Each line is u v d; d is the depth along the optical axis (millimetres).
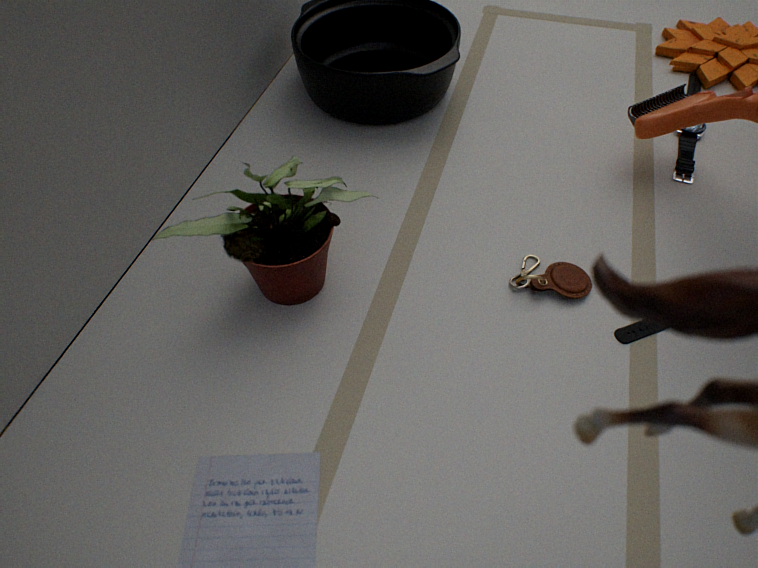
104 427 441
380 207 598
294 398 454
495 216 586
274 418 443
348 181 626
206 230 427
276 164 647
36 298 445
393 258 550
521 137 671
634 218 579
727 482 404
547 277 517
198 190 621
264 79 741
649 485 404
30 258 431
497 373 466
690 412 193
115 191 508
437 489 405
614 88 735
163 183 575
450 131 681
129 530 391
